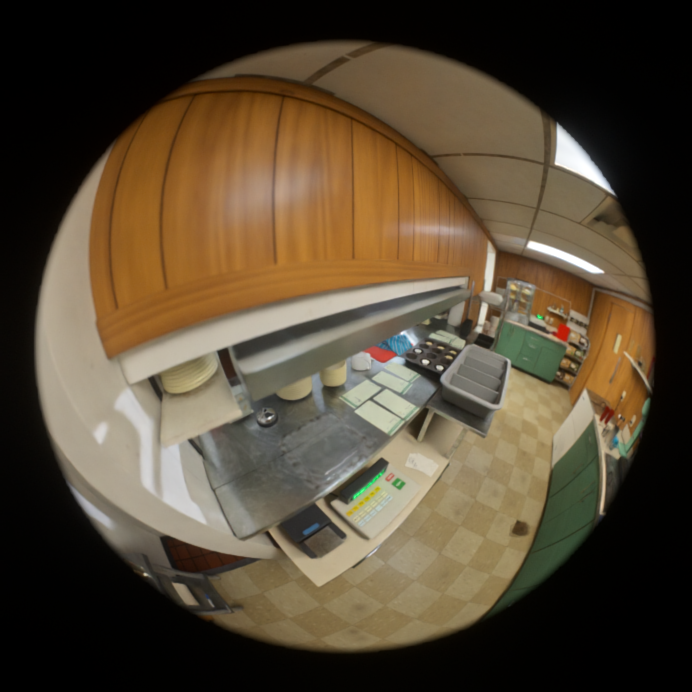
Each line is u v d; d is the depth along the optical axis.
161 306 0.196
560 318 2.089
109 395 0.119
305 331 0.453
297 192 0.284
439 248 0.750
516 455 1.319
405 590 0.442
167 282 0.200
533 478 0.970
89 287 0.081
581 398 0.916
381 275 0.515
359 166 0.336
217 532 0.214
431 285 0.849
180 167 0.120
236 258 0.269
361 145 0.305
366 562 0.732
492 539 0.623
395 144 0.361
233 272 0.265
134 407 0.189
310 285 0.377
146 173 0.078
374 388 0.806
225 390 0.388
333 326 0.480
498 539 0.592
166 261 0.186
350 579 0.594
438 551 0.714
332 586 0.531
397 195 0.458
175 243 0.185
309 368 0.390
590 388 1.133
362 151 0.317
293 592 0.440
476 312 1.972
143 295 0.174
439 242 0.734
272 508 0.348
